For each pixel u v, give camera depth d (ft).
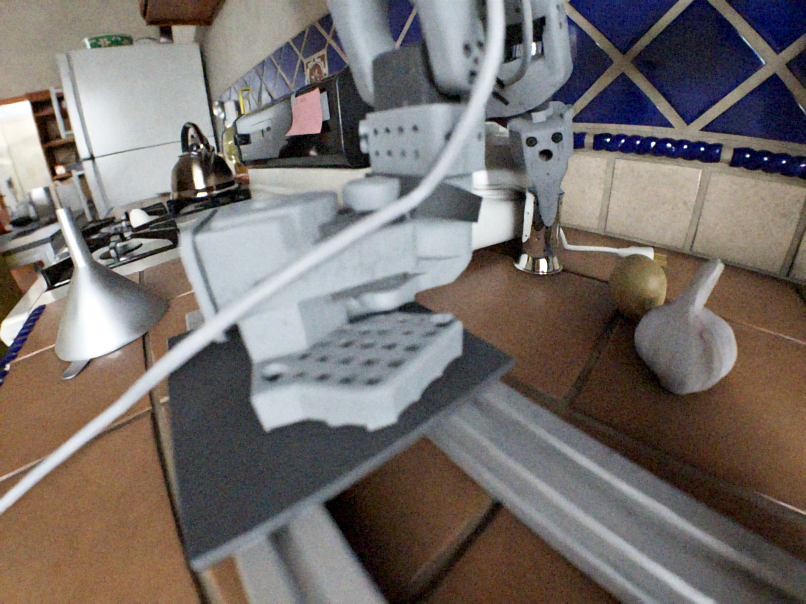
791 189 0.730
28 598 0.188
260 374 0.344
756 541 0.181
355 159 1.932
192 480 0.269
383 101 0.418
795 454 0.318
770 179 0.772
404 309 0.576
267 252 0.322
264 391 0.319
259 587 0.199
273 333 0.361
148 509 0.328
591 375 0.551
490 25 0.266
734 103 0.776
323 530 0.250
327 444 0.320
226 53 3.797
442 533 0.326
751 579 0.165
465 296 0.859
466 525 0.340
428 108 0.361
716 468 0.339
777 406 0.402
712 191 0.925
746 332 0.600
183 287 1.007
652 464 0.369
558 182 0.713
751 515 0.268
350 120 1.818
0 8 4.581
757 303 0.705
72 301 0.636
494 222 1.018
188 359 0.454
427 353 0.376
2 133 10.072
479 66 0.349
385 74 0.397
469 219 0.469
